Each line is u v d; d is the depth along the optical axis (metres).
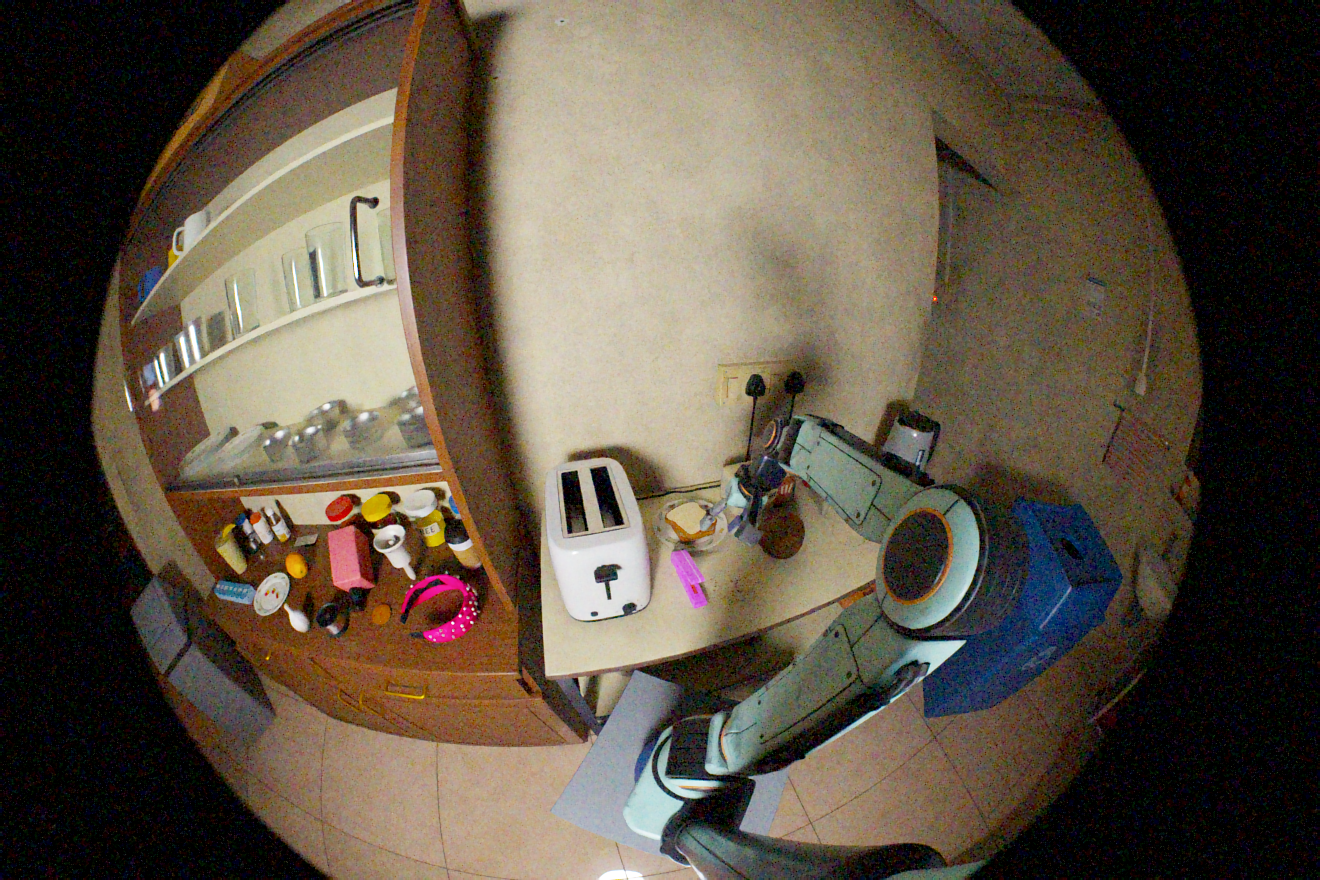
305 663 0.368
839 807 0.478
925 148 0.587
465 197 0.458
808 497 0.831
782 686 0.163
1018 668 0.411
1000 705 0.519
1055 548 0.433
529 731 0.642
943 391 1.692
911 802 0.365
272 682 0.553
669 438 0.828
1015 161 0.617
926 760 0.503
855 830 0.361
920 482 0.140
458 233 0.443
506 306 0.605
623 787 0.331
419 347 0.323
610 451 0.805
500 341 0.632
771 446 0.359
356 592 0.471
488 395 0.627
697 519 0.738
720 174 0.574
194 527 0.288
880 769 0.561
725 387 0.768
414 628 0.469
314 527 0.648
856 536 0.686
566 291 0.622
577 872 0.340
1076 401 0.730
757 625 0.519
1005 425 1.235
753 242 0.657
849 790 0.529
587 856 0.409
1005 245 0.981
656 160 0.538
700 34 0.394
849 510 0.187
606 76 0.428
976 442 1.458
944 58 0.372
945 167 1.153
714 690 0.679
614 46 0.391
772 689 0.170
